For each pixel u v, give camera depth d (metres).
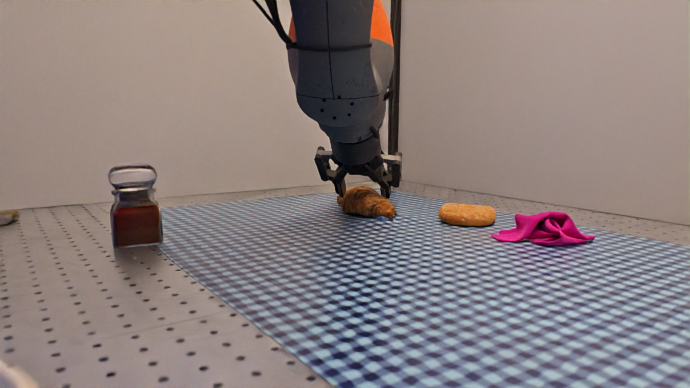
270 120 1.146
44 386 0.311
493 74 1.072
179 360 0.344
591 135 0.909
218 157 1.088
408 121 1.301
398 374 0.325
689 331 0.396
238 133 1.107
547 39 0.964
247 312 0.426
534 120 1.000
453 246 0.651
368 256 0.601
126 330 0.392
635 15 0.833
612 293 0.480
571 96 0.934
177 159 1.040
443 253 0.617
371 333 0.386
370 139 0.727
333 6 0.503
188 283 0.502
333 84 0.558
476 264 0.571
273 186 1.171
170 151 1.030
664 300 0.463
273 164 1.164
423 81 1.245
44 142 0.906
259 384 0.313
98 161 0.958
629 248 0.649
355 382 0.315
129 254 0.607
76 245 0.649
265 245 0.650
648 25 0.819
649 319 0.419
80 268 0.551
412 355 0.351
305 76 0.562
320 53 0.534
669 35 0.795
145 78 0.986
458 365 0.337
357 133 0.687
